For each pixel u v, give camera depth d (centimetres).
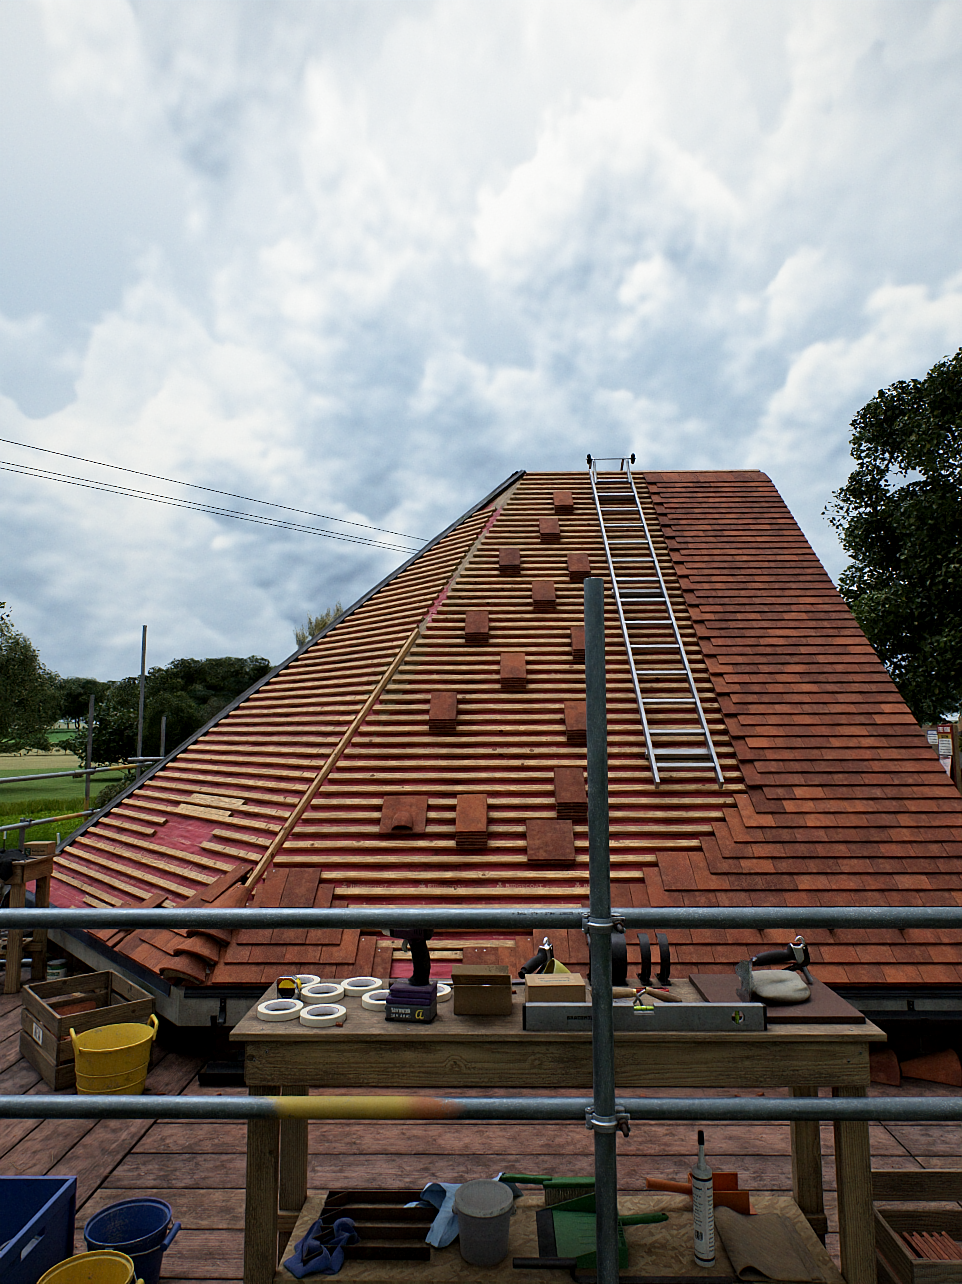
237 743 624.6
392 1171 291.4
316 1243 209.3
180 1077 371.2
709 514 726.6
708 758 493.6
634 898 414.2
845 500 3918.9
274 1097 195.8
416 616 636.4
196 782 604.1
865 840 438.2
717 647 574.4
